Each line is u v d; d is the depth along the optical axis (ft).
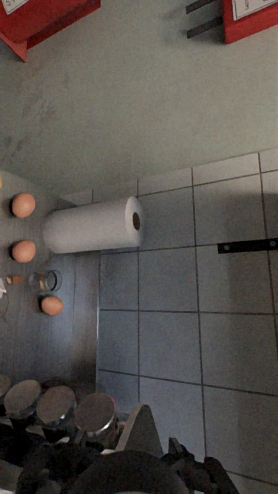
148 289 2.063
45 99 3.064
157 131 2.294
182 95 2.240
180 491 0.387
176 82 2.289
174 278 1.983
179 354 1.873
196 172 2.046
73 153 2.711
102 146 2.550
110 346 2.130
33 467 0.542
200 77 2.191
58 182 2.739
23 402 1.170
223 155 1.991
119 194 2.340
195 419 1.755
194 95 2.188
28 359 1.801
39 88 3.150
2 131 3.347
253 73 1.992
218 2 2.233
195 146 2.107
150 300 2.041
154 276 2.059
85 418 1.008
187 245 1.980
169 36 2.407
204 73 2.180
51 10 2.792
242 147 1.936
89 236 1.848
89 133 2.656
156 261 2.072
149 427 1.108
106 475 0.387
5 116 3.372
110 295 2.209
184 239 1.999
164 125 2.272
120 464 0.411
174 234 2.042
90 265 2.282
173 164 2.169
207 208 1.958
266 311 1.674
